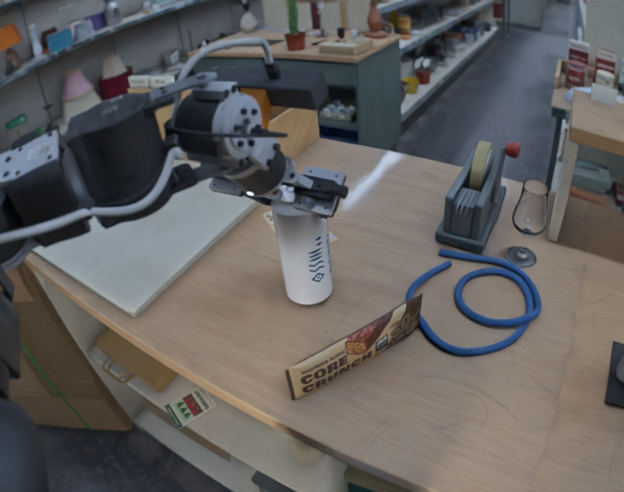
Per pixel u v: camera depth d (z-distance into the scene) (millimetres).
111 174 321
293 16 2077
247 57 2321
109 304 648
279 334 578
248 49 2335
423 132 3087
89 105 3749
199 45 5112
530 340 520
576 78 1651
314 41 2329
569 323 529
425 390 488
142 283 658
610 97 592
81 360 1200
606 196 1940
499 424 436
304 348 556
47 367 1221
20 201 287
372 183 843
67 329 1148
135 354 1074
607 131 516
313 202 446
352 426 462
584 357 482
